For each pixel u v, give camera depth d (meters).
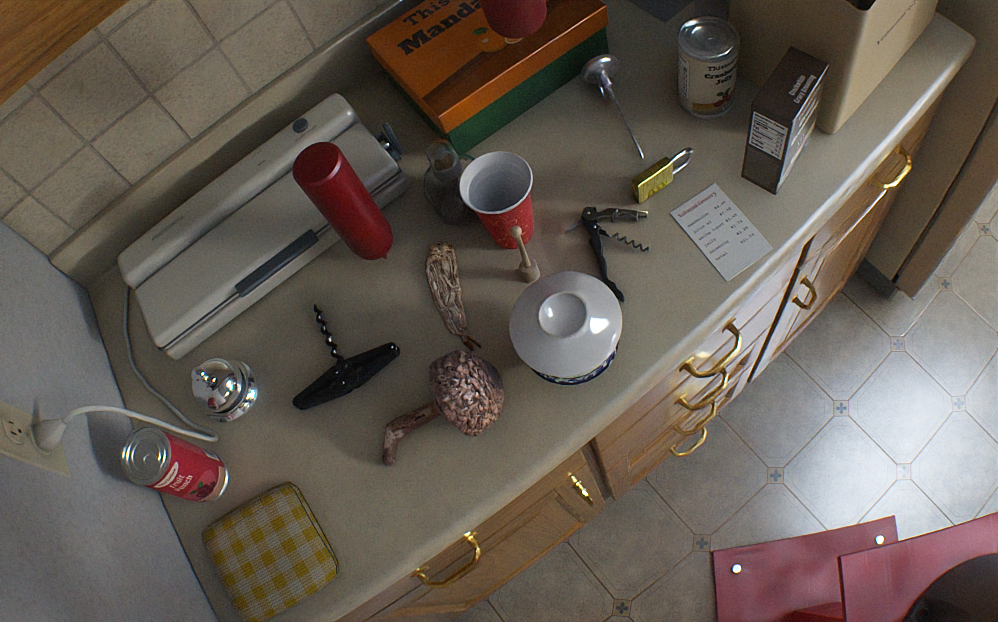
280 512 0.677
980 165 0.944
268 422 0.753
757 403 1.438
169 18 0.787
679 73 0.805
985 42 0.801
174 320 0.786
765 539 1.261
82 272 0.920
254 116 0.945
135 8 0.750
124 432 0.765
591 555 1.353
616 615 1.261
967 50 0.771
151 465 0.627
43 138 0.773
